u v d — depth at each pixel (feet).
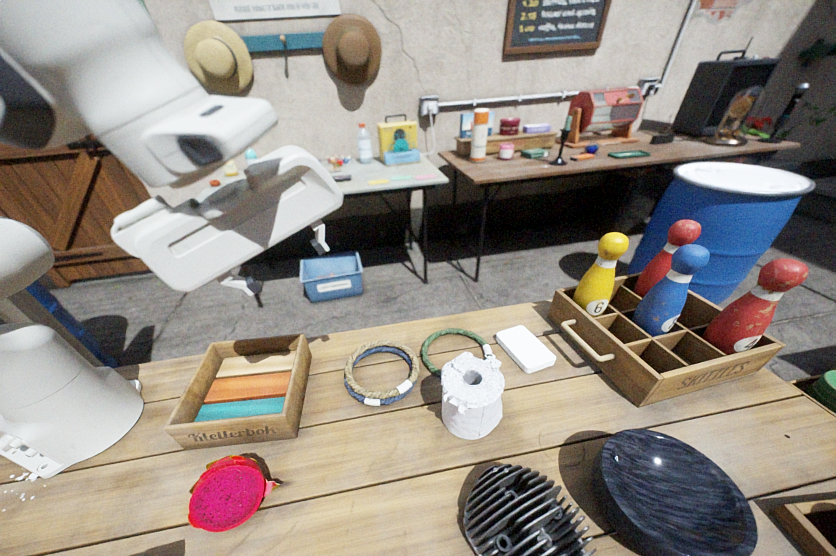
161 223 0.924
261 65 5.773
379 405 1.850
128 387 1.953
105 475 1.636
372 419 1.807
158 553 1.353
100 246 7.261
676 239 1.970
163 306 6.829
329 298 6.602
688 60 6.978
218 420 1.592
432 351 2.203
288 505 1.474
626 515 1.174
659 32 6.548
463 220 8.473
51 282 7.576
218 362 2.088
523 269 7.195
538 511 1.214
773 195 4.028
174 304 6.866
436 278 7.106
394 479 1.545
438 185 7.753
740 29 6.776
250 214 1.020
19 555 1.376
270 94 6.060
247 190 0.957
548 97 6.950
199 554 1.342
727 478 1.247
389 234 8.348
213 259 1.037
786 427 1.636
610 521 1.278
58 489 1.592
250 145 0.765
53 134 0.789
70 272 7.546
